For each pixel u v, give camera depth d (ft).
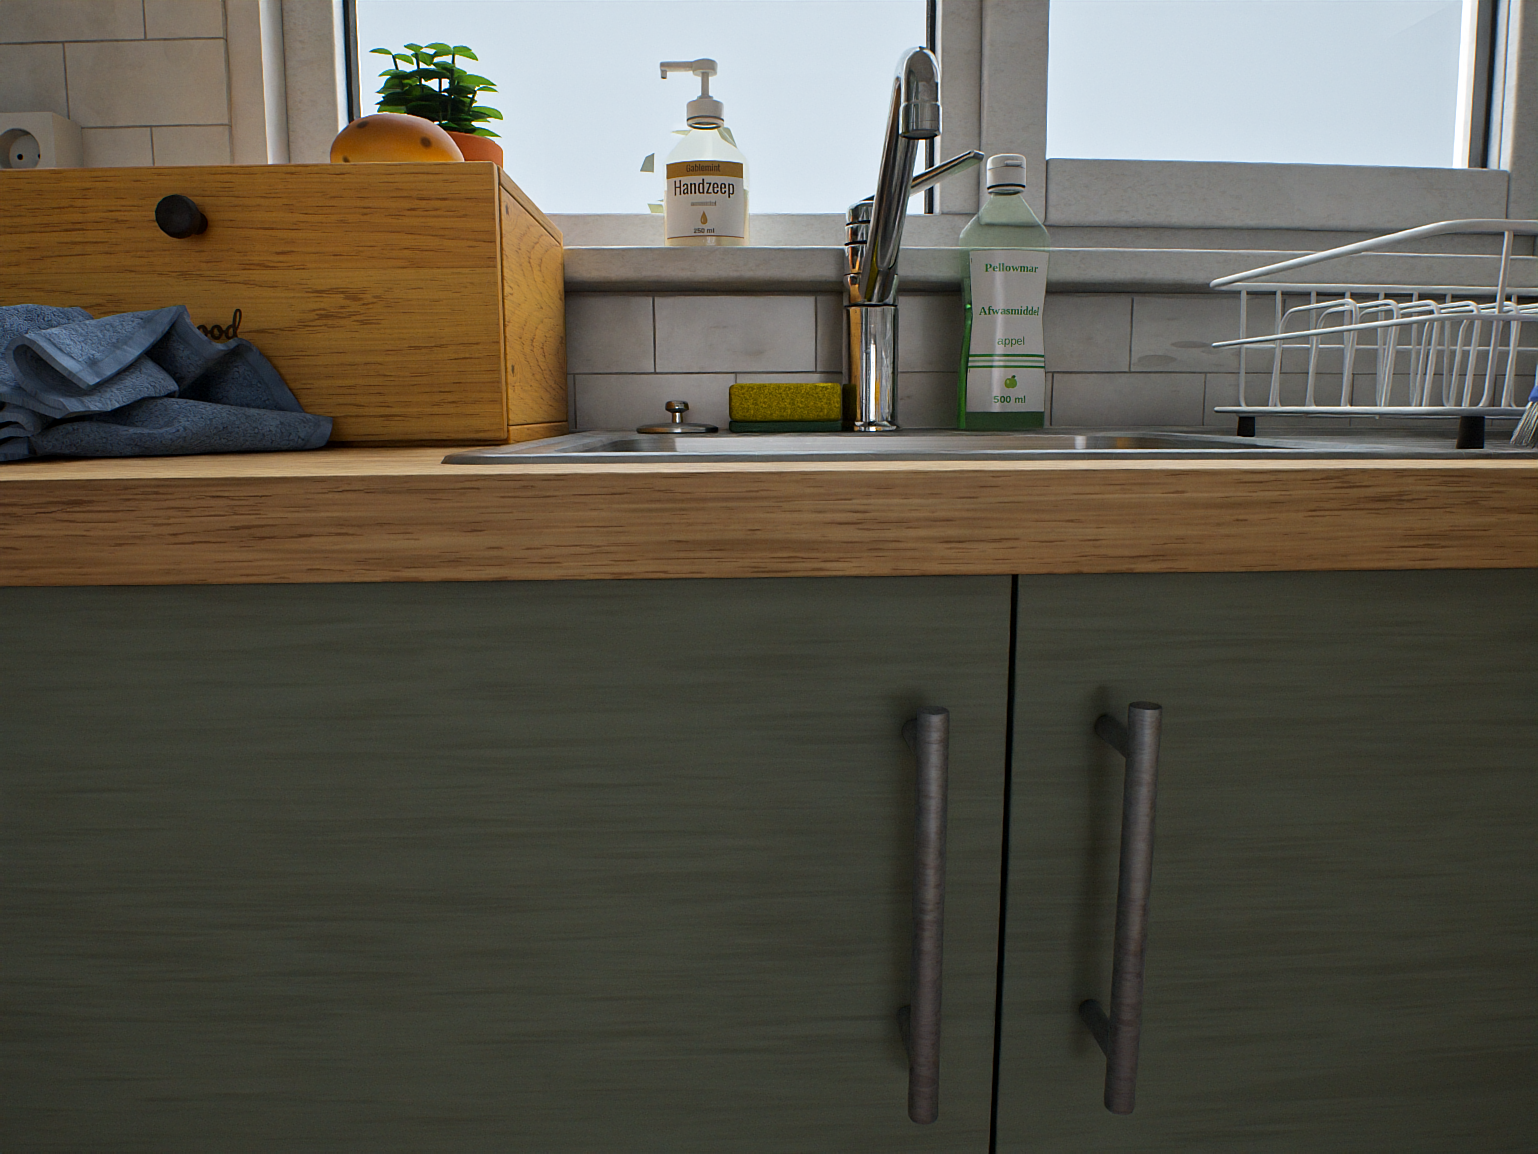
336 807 1.347
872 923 1.405
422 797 1.350
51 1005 1.374
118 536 1.151
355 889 1.366
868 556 1.191
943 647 1.347
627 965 1.399
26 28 2.879
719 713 1.349
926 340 3.132
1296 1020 1.458
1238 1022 1.454
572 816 1.362
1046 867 1.403
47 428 1.598
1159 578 1.345
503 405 2.049
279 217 1.968
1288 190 3.212
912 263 2.871
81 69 2.904
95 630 1.297
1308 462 1.317
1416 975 1.456
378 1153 1.429
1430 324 2.558
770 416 2.724
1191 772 1.390
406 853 1.361
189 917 1.362
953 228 3.258
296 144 3.133
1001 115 3.141
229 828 1.345
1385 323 1.957
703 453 1.365
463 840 1.361
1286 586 1.355
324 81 3.108
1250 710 1.380
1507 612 1.374
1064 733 1.373
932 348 3.137
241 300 1.989
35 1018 1.377
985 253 2.724
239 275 1.981
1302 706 1.382
